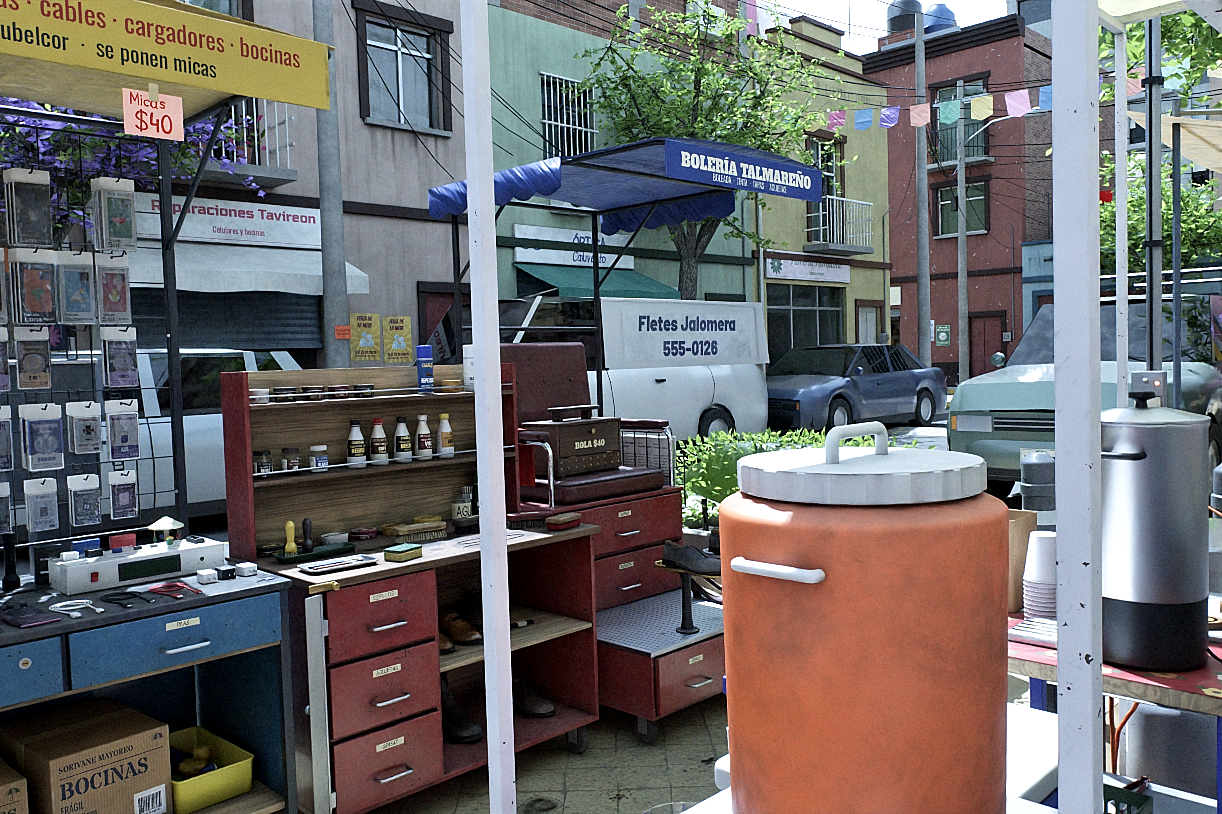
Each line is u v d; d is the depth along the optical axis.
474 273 1.174
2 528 2.465
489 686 1.199
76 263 2.540
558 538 3.037
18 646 1.986
